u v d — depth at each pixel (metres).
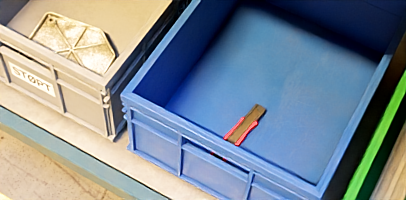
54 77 0.962
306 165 1.021
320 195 0.821
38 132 1.054
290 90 1.095
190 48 1.051
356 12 1.102
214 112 1.067
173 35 0.949
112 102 0.954
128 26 1.156
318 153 1.033
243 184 0.917
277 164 1.020
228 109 1.071
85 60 1.095
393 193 0.996
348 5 1.099
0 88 1.091
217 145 0.856
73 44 1.106
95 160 1.031
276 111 1.072
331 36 1.160
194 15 0.991
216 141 0.858
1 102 1.076
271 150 1.033
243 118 1.048
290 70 1.117
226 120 1.059
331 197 1.006
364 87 1.104
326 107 1.080
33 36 1.115
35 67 0.981
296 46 1.145
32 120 1.060
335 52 1.141
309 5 1.148
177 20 0.965
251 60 1.126
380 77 0.922
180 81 1.084
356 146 1.056
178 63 1.029
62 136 1.046
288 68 1.119
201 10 1.012
